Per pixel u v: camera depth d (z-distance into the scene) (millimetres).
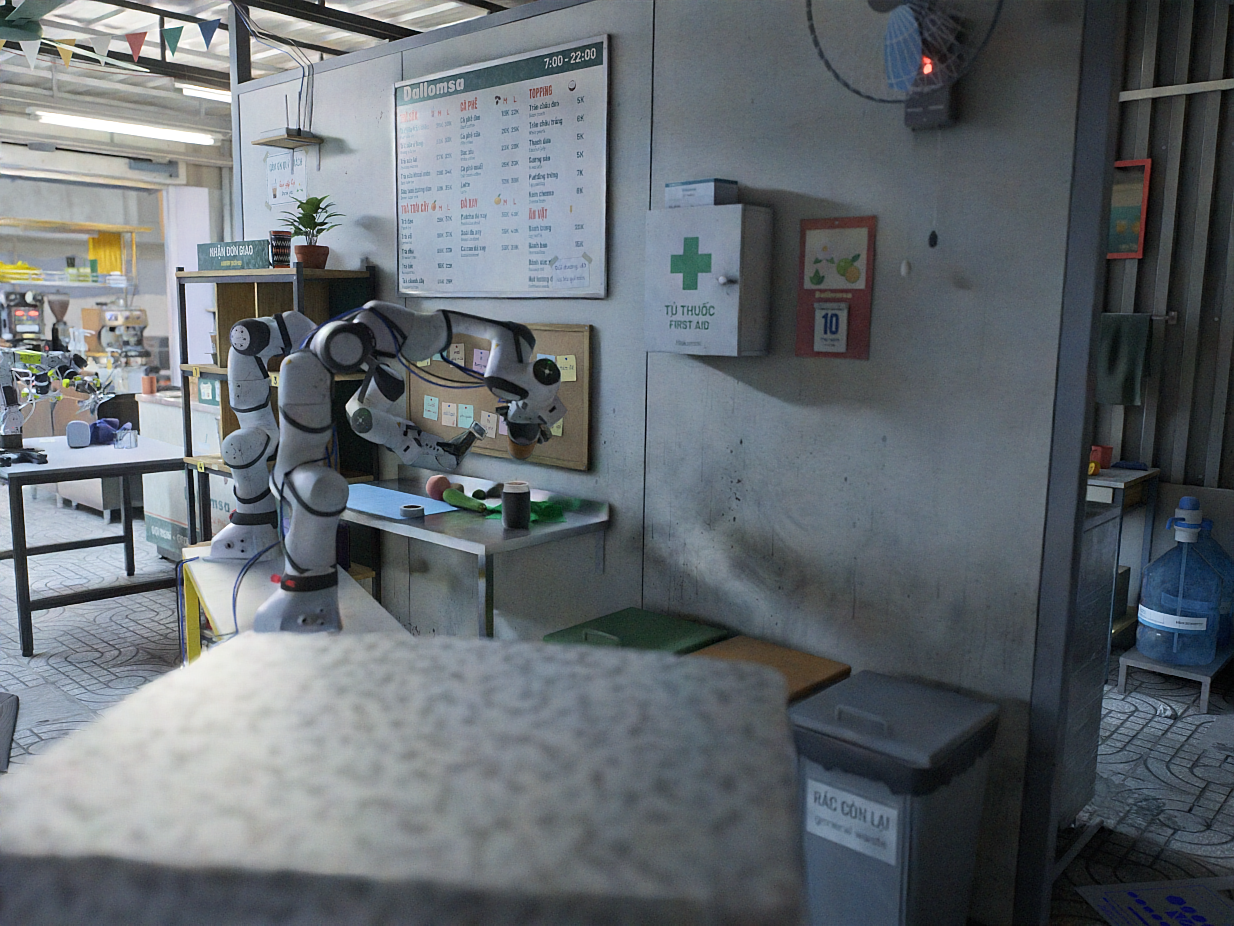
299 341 2772
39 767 934
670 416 2766
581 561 3053
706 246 2465
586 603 3057
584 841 821
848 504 2425
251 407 2899
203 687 1139
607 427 2927
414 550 3616
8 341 7940
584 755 981
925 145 2210
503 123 3076
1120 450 4283
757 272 2461
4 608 4646
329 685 1152
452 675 1190
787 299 2482
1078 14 1976
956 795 2039
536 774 939
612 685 1167
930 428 2267
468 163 3201
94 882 773
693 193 2509
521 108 3018
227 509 4915
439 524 2842
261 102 4006
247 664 1215
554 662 1241
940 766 1923
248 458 2851
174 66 5421
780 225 2474
